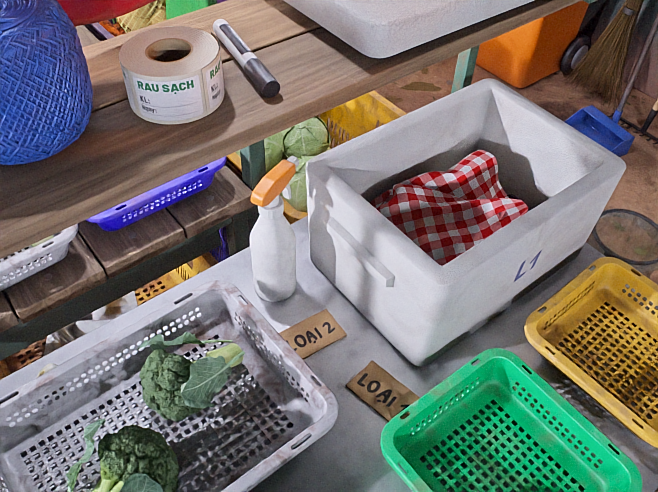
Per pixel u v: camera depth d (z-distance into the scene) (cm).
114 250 106.6
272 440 83.4
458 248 91.2
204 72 54.3
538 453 83.3
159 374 80.1
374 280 89.9
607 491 79.4
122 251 106.5
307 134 163.1
